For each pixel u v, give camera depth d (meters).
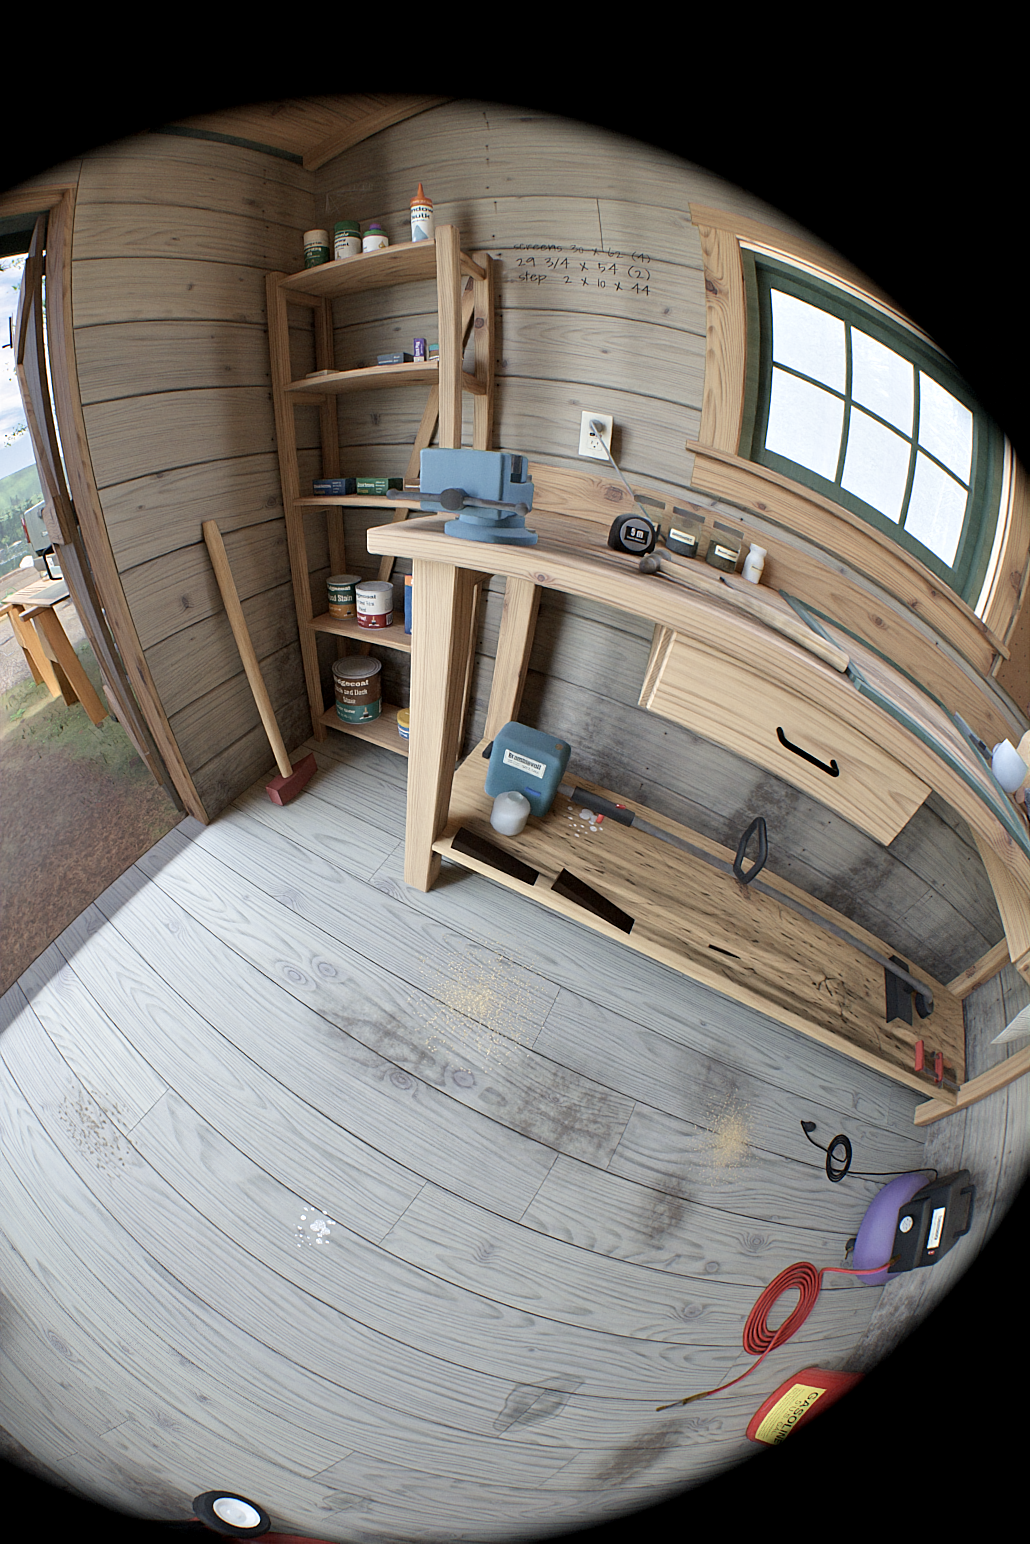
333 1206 0.651
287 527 1.020
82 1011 0.922
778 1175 0.502
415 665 0.694
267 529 0.999
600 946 1.033
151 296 0.306
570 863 0.953
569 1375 0.286
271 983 1.004
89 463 0.522
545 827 1.029
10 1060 0.792
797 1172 0.482
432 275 0.402
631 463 0.616
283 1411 0.253
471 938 1.075
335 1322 0.455
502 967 1.016
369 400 0.799
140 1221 0.578
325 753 1.582
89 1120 0.728
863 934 0.702
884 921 0.734
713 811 1.066
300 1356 0.383
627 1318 0.370
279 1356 0.378
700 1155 0.618
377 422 0.846
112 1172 0.650
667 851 0.962
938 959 0.554
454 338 0.453
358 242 0.321
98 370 0.382
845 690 0.266
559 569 0.416
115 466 0.572
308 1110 0.798
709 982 0.724
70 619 3.252
